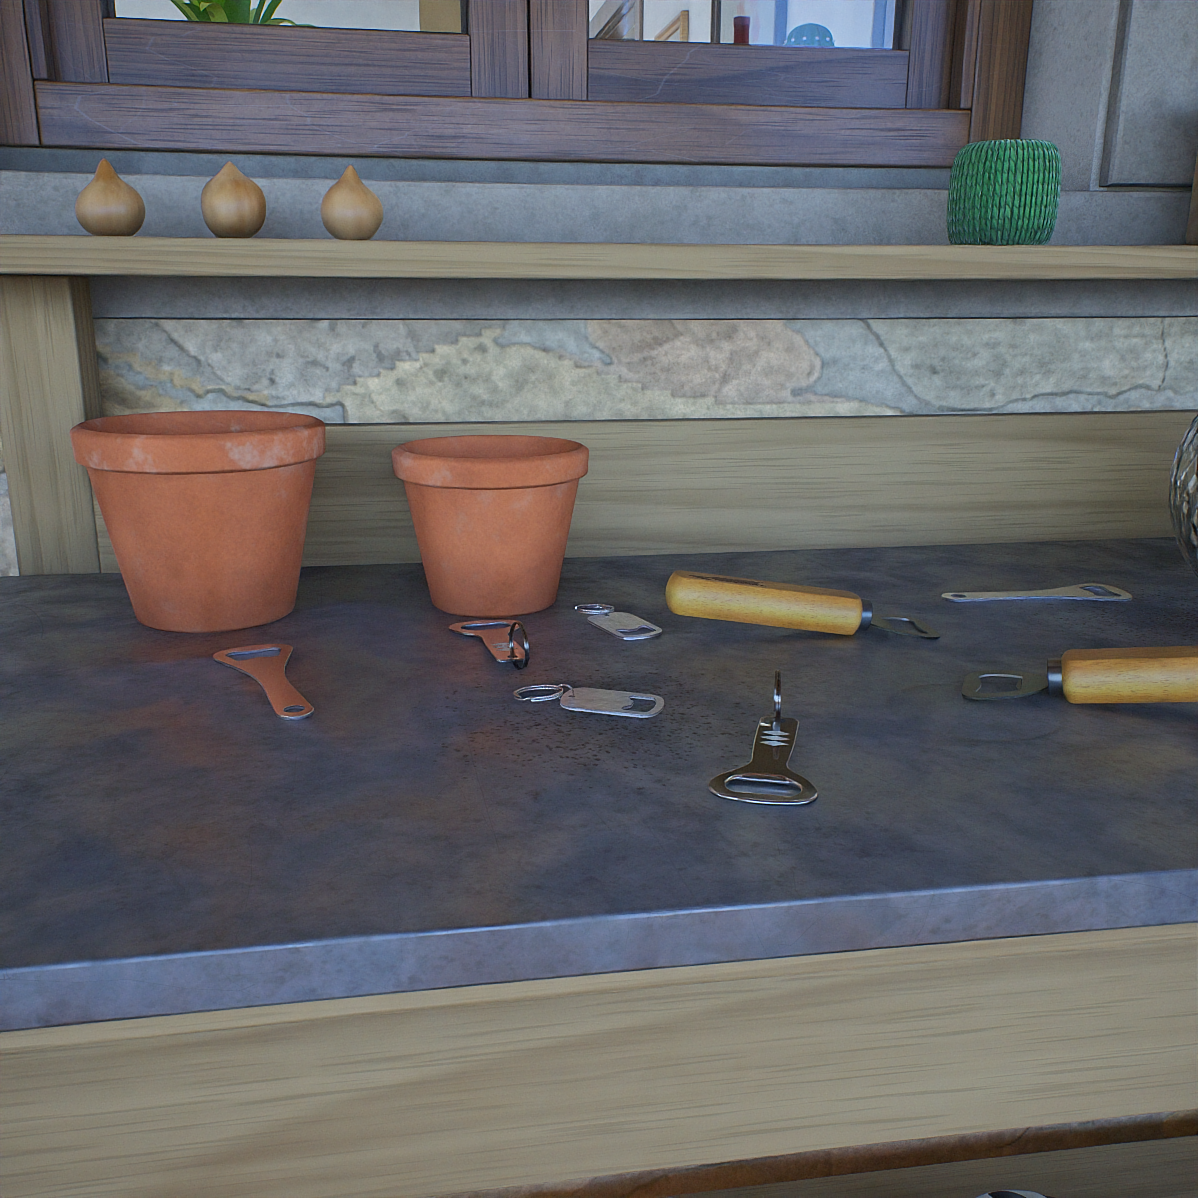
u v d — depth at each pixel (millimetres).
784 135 1077
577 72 1059
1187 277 825
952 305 981
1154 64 960
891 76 1106
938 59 1109
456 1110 438
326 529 864
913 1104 472
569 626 716
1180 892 424
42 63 966
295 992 376
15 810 465
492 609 729
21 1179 416
